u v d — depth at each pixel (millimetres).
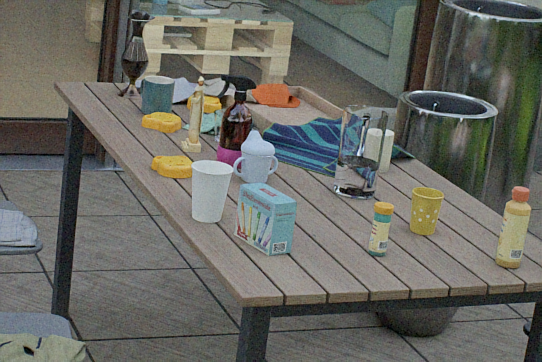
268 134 3373
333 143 3447
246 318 2483
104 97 3631
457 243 2820
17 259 4333
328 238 2757
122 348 3788
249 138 3060
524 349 4111
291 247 2679
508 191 4439
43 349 2680
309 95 3808
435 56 4444
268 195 2636
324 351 3932
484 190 4007
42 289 4125
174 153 3207
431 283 2577
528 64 4322
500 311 4395
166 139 3314
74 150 3730
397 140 3987
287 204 2609
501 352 4069
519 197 2675
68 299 3857
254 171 3039
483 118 3894
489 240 2863
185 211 2813
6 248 3228
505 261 2703
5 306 3965
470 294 2595
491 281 2624
